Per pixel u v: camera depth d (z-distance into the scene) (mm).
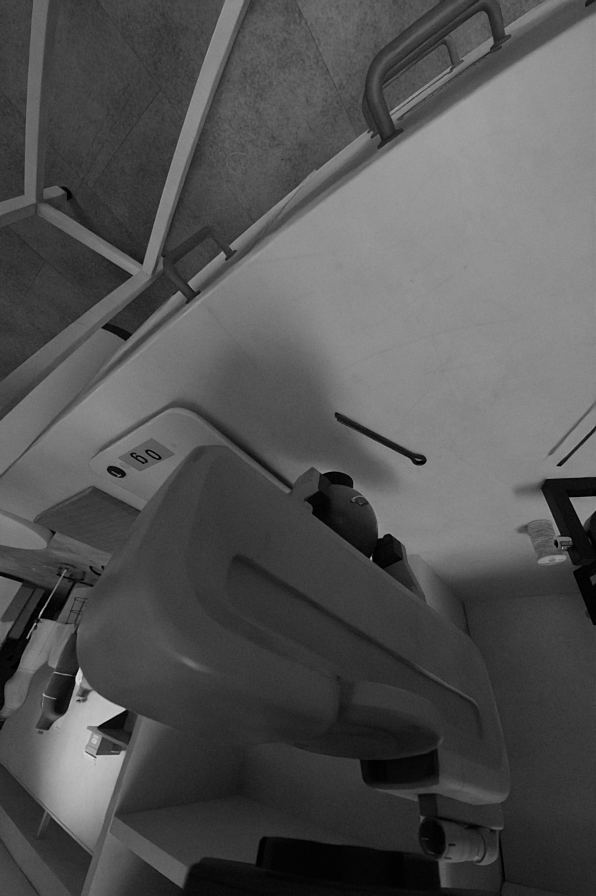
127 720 2463
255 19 477
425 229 133
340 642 99
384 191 124
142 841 386
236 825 468
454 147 110
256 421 244
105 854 405
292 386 212
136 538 75
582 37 83
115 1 462
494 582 499
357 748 94
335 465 280
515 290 149
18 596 5187
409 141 111
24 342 1083
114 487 357
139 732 505
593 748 389
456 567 457
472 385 197
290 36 492
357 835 470
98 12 472
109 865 404
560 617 501
